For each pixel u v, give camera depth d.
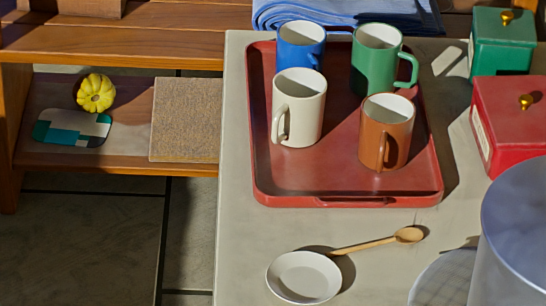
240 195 1.985
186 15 2.839
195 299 2.831
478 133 2.089
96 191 3.082
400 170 2.039
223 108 2.149
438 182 2.012
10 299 2.803
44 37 2.751
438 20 2.811
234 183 2.005
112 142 2.995
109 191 3.083
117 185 3.100
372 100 2.033
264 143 2.074
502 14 2.181
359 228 1.941
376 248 1.910
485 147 2.049
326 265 1.862
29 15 2.811
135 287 2.847
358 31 2.158
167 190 3.098
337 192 1.993
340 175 2.023
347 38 2.316
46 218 3.002
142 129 3.035
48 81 3.159
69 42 2.742
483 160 2.062
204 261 2.919
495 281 1.360
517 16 2.214
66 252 2.920
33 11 2.823
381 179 2.021
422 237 1.919
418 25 2.740
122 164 2.937
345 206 1.927
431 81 2.230
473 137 2.119
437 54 2.291
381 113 2.055
